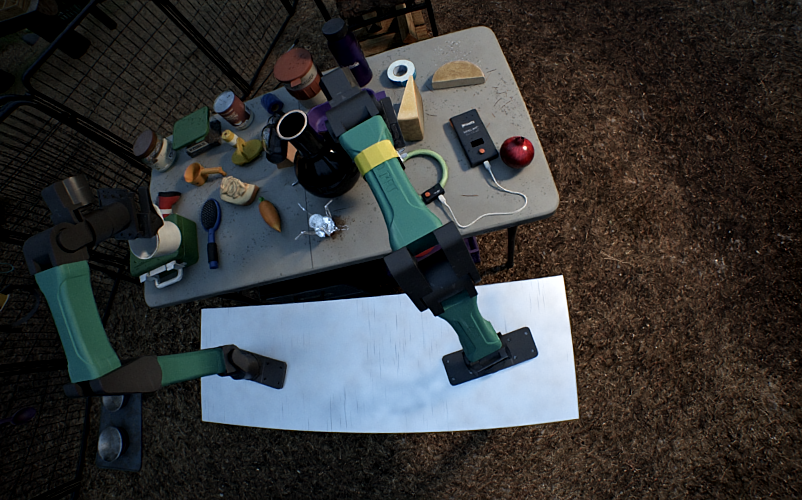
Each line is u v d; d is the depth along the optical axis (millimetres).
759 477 1074
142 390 506
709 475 1102
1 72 3165
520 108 897
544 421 708
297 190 979
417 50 1022
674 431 1171
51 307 446
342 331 865
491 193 854
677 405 1196
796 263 1217
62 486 1630
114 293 2004
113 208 574
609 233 1454
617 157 1530
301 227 945
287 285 1253
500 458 1312
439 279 464
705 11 1615
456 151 904
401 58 1026
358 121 495
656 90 1566
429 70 992
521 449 1304
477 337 577
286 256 932
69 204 485
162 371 573
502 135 888
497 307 800
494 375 761
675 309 1300
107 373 463
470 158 864
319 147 785
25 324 2156
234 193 980
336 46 869
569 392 713
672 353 1257
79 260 470
